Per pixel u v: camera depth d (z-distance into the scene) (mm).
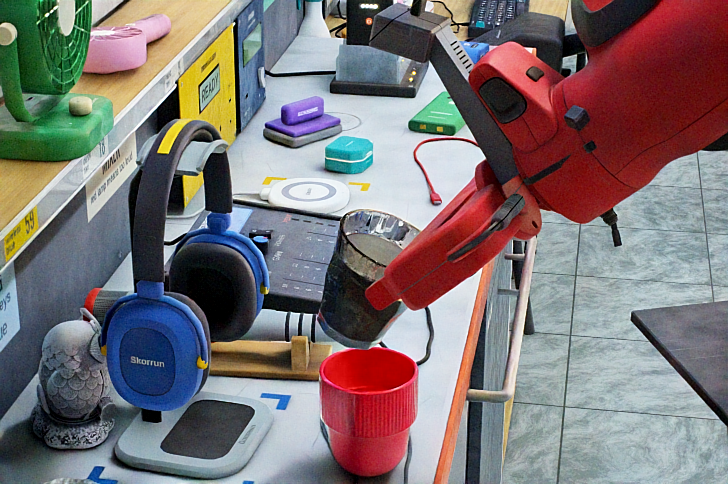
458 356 1415
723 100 905
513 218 982
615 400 3161
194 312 1157
